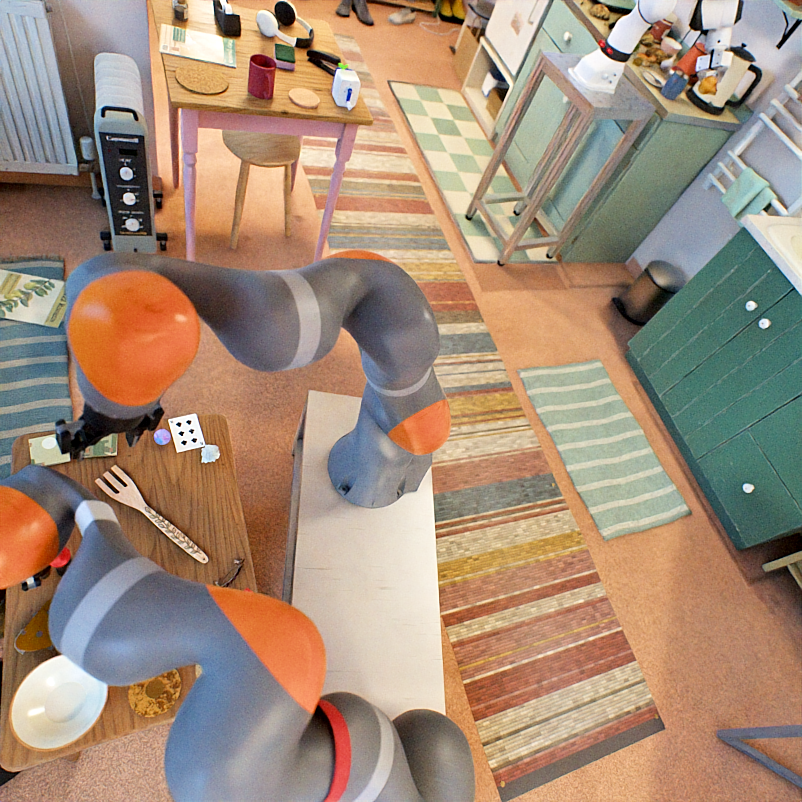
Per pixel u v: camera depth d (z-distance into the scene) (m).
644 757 1.723
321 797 0.647
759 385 2.086
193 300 0.700
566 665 1.807
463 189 3.148
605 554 2.091
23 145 2.040
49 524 0.705
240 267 2.341
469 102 3.737
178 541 1.164
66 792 1.296
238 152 2.026
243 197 2.192
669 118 2.351
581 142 2.814
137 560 0.683
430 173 3.143
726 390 2.211
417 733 0.866
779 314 1.995
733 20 2.105
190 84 1.654
